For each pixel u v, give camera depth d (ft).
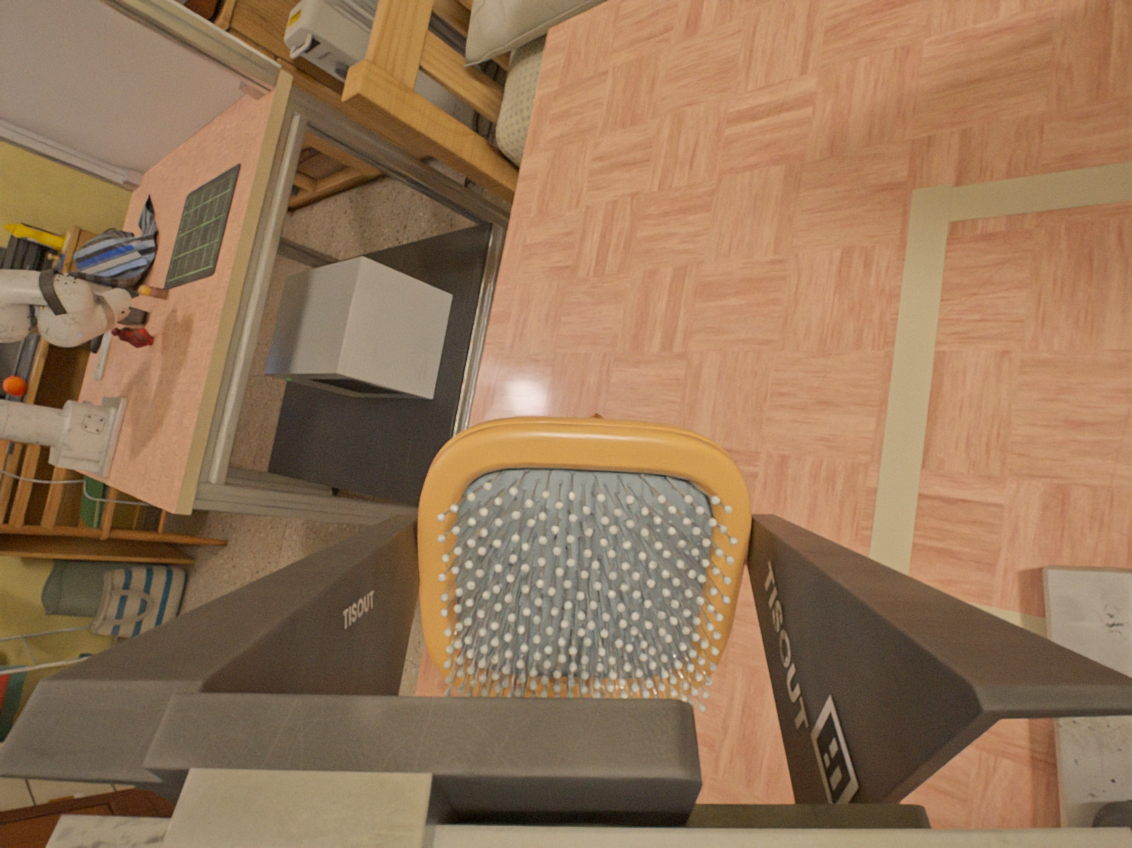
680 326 1.059
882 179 0.883
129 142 5.073
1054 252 0.732
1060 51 0.767
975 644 0.255
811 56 0.995
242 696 0.208
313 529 7.423
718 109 1.095
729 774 0.860
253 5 5.520
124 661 0.245
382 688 0.427
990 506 0.726
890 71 0.905
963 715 0.224
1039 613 0.677
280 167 3.855
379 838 0.179
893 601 0.308
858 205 0.898
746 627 0.886
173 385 3.896
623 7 1.308
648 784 0.194
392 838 0.179
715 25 1.137
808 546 0.417
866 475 0.821
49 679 0.230
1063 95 0.756
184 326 3.982
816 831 0.191
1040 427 0.709
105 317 3.860
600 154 1.267
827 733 0.350
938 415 0.780
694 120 1.125
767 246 0.981
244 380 3.723
